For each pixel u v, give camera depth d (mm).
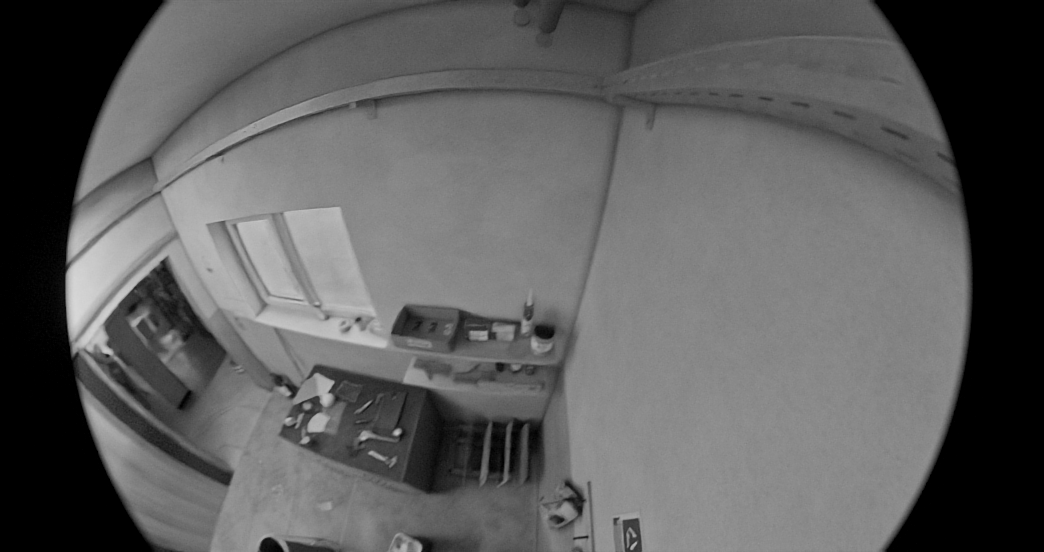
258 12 189
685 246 439
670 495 341
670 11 327
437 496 1863
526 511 1819
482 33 586
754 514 153
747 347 263
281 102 642
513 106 751
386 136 805
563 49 615
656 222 558
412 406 1767
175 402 1341
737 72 148
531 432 2503
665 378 469
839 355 119
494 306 1329
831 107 69
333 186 921
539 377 1531
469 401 2055
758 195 246
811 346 158
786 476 137
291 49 503
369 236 1084
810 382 150
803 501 98
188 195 812
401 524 1571
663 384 472
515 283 1229
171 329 2369
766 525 127
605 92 586
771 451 174
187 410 1485
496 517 1758
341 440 1428
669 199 495
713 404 310
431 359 1580
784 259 208
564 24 557
